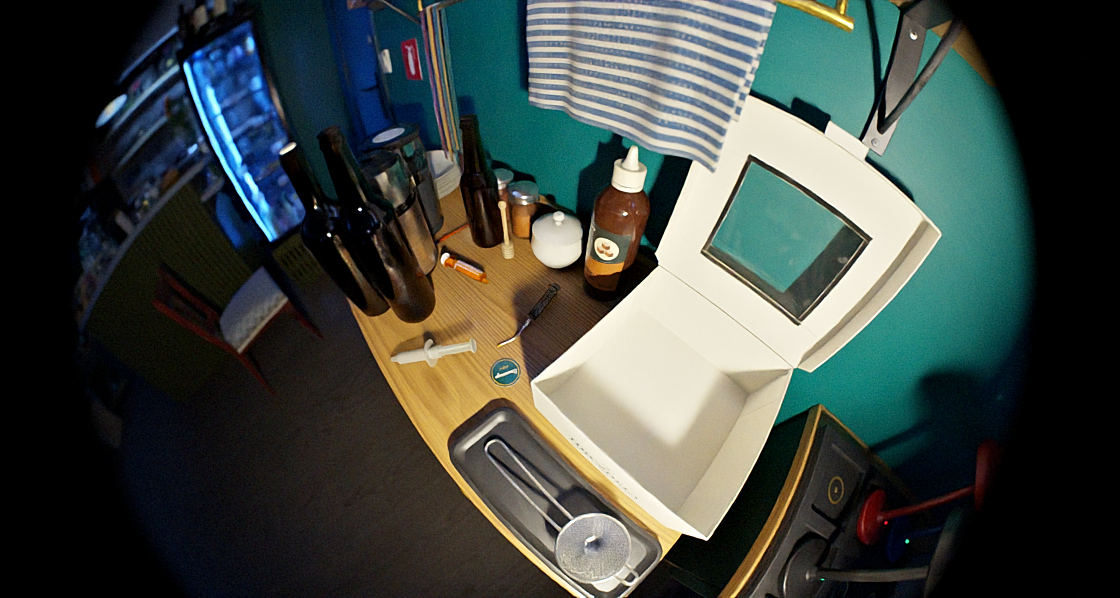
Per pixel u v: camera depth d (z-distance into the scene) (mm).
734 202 258
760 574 133
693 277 302
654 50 156
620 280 373
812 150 148
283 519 606
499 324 383
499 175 457
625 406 310
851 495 158
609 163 357
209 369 947
